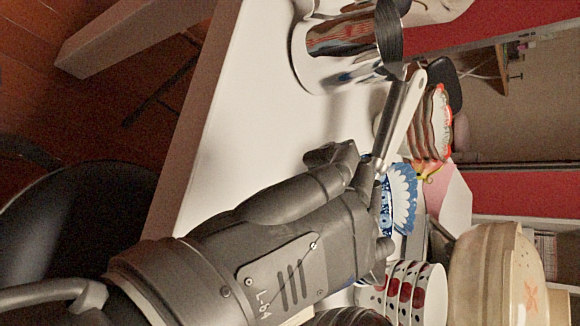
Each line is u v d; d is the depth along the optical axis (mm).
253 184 325
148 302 98
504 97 2649
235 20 317
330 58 343
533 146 2408
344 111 473
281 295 132
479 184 1836
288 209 138
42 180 414
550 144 2349
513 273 505
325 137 431
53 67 786
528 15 1926
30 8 753
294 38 363
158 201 285
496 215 2128
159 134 1001
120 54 672
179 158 289
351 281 159
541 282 538
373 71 337
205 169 280
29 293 89
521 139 2471
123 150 914
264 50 342
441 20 1439
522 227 2175
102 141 870
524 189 1744
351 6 334
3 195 708
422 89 403
